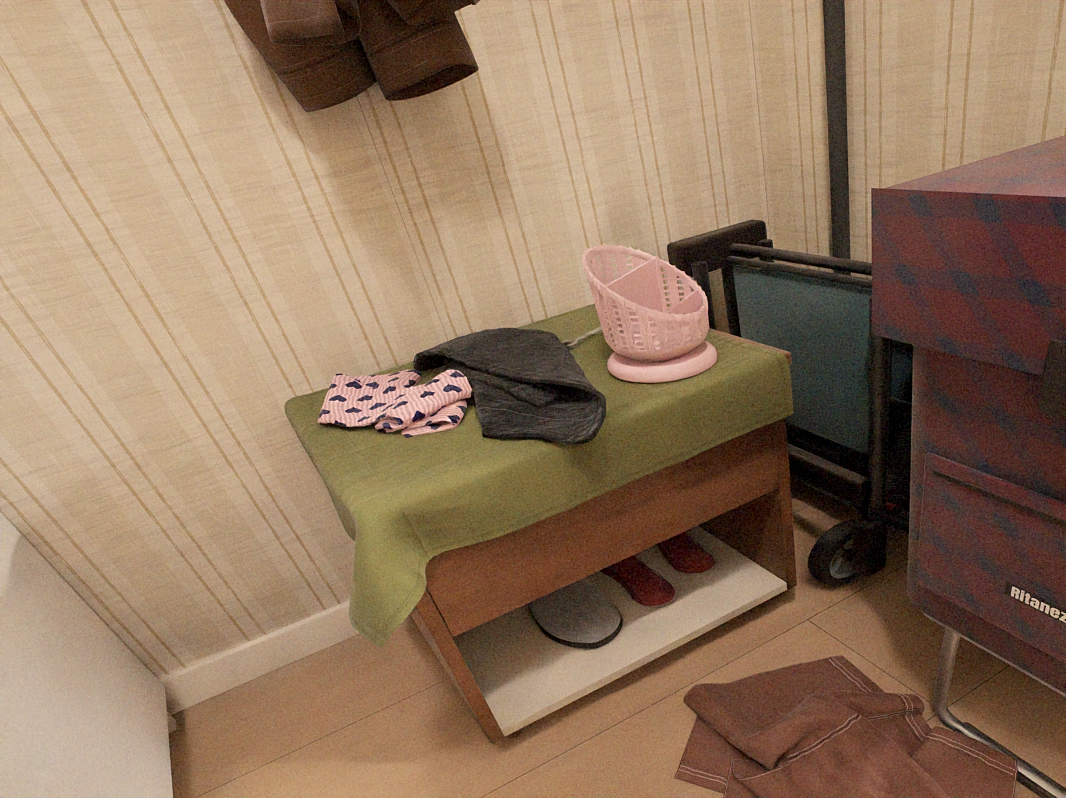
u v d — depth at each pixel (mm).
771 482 798
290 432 872
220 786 830
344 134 760
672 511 742
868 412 848
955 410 531
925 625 872
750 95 972
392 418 691
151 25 646
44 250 680
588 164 905
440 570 633
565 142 878
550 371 688
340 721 891
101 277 711
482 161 841
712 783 728
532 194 887
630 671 830
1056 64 658
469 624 677
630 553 739
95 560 827
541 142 864
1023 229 401
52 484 771
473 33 776
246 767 849
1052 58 658
